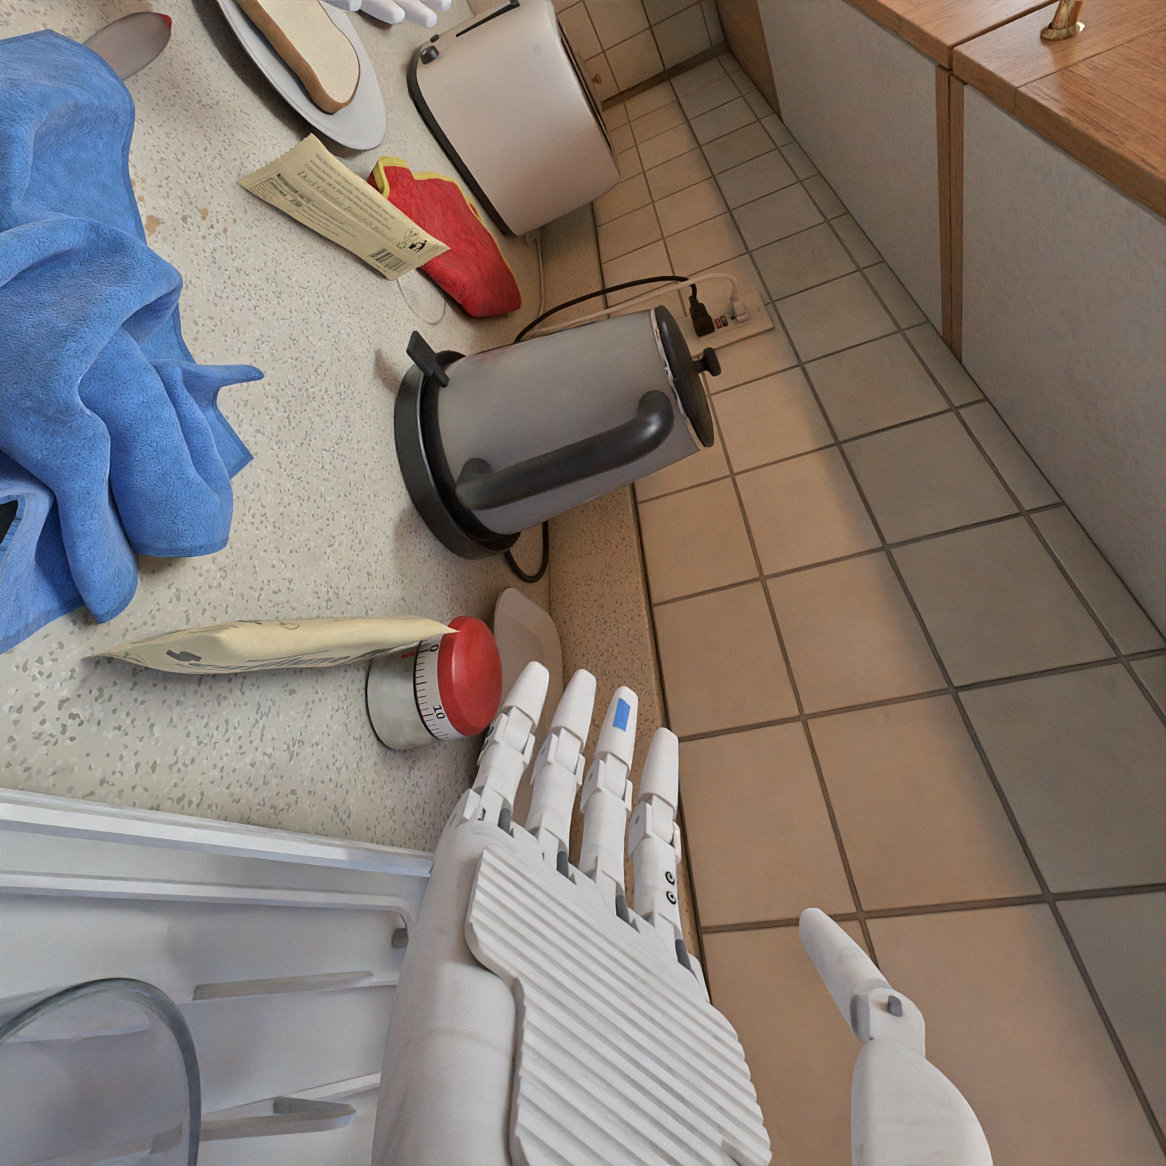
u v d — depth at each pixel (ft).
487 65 2.242
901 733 1.367
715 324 2.431
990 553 1.519
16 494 0.610
